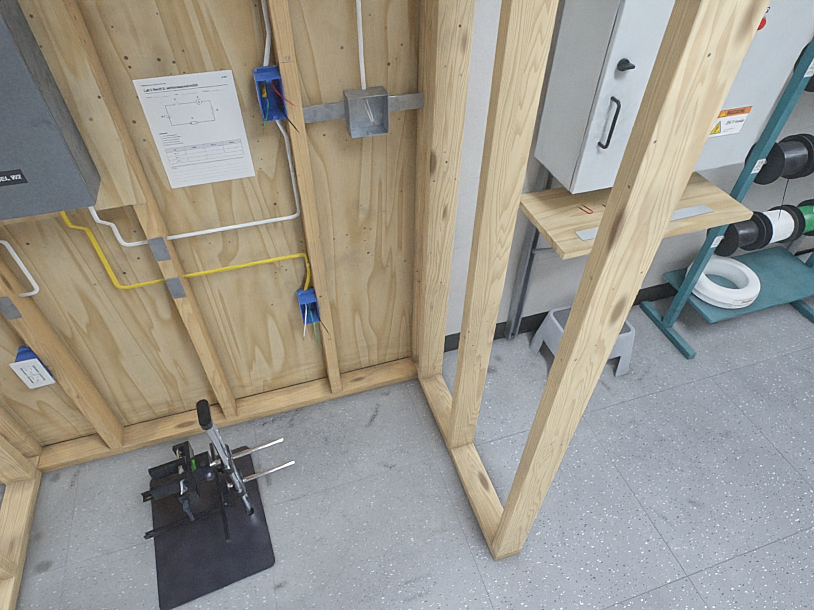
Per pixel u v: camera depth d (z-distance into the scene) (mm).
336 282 1741
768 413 2011
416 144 1474
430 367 2033
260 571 1582
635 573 1592
